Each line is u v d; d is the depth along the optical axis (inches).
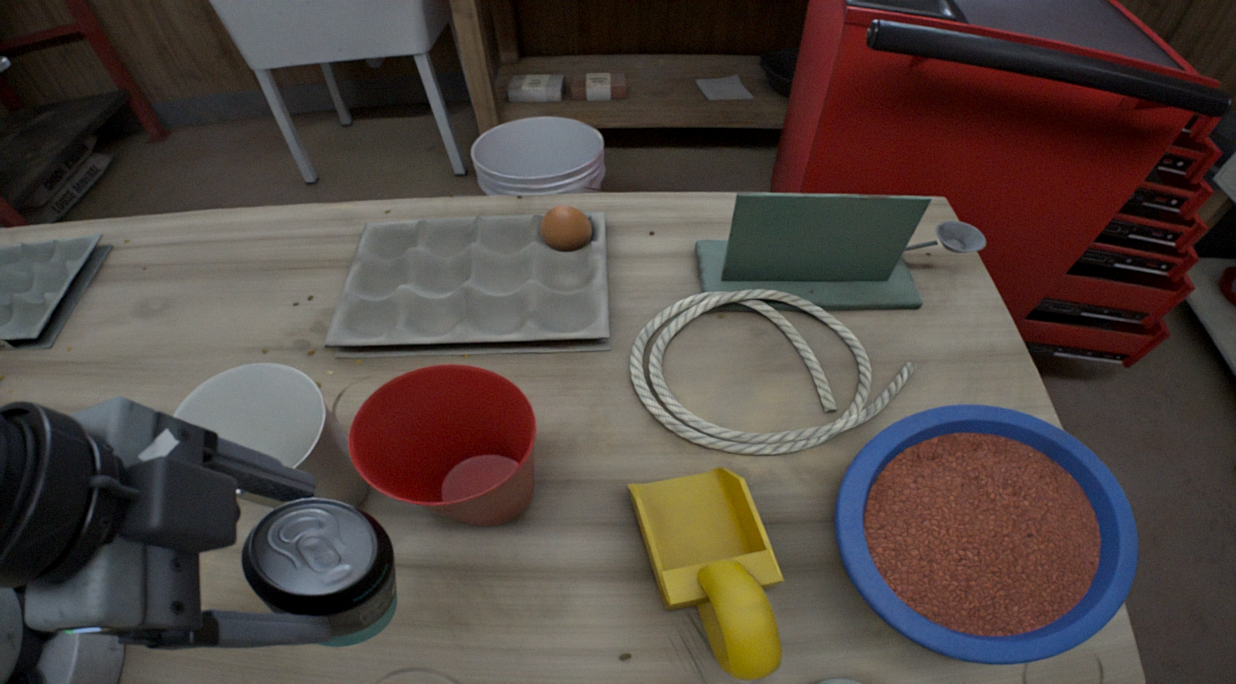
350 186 75.81
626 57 81.75
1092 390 54.32
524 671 12.79
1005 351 18.98
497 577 14.39
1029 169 30.21
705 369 18.65
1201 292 55.31
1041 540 12.18
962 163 30.96
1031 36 23.73
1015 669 12.33
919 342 19.27
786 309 20.00
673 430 16.99
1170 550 42.71
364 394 18.02
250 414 14.22
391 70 84.09
